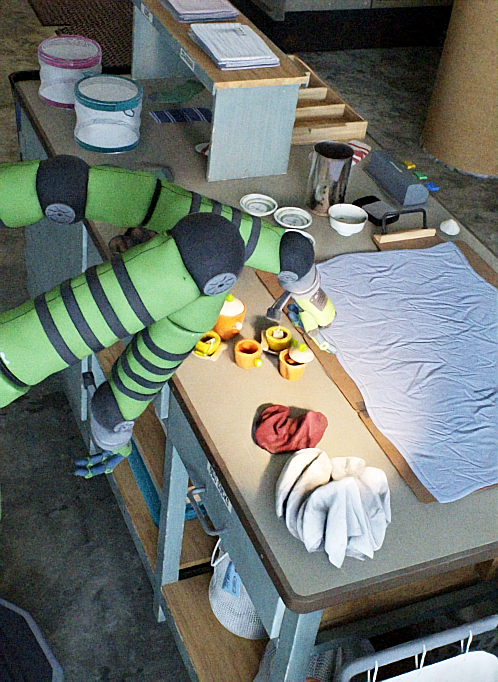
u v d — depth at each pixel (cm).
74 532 269.8
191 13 265.2
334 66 557.0
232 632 231.5
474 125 454.0
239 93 243.9
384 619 177.0
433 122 471.6
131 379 140.2
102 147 261.0
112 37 552.1
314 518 161.4
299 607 154.4
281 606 165.4
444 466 180.2
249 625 225.8
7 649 209.0
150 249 119.6
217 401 188.7
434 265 235.0
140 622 249.3
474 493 176.9
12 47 526.5
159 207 145.2
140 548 254.1
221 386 192.3
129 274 118.9
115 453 158.5
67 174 142.2
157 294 119.0
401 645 151.9
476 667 159.8
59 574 258.1
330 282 224.0
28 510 274.1
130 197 143.9
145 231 226.9
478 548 166.7
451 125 461.0
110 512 277.0
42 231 294.5
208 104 294.1
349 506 161.3
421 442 184.6
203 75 243.1
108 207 144.1
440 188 454.5
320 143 245.8
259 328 208.7
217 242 118.3
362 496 166.9
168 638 246.5
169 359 135.5
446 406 193.9
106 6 588.0
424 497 173.4
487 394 198.3
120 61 525.7
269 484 172.9
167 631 248.1
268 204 248.5
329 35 566.0
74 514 274.9
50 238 285.4
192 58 248.3
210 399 188.9
